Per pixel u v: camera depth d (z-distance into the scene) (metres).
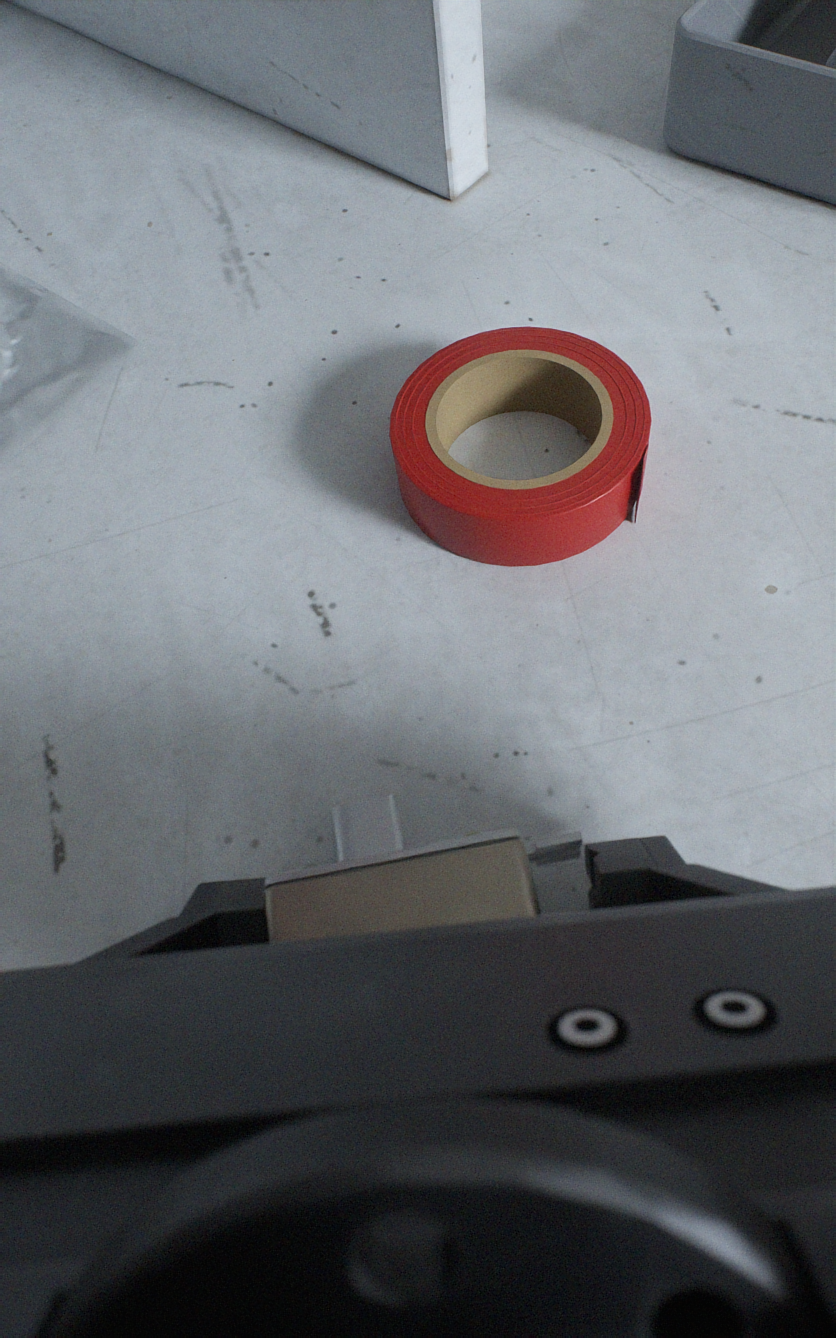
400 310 0.261
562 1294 0.059
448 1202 0.058
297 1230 0.058
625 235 0.267
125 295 0.276
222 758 0.200
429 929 0.121
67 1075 0.096
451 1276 0.059
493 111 0.302
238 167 0.301
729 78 0.253
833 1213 0.066
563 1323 0.060
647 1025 0.094
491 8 0.332
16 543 0.234
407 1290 0.060
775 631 0.202
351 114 0.283
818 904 0.114
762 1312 0.060
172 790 0.197
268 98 0.303
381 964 0.112
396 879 0.153
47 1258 0.075
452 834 0.187
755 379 0.236
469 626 0.210
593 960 0.107
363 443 0.239
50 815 0.197
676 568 0.212
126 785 0.199
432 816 0.189
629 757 0.191
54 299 0.278
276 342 0.260
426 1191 0.058
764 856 0.179
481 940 0.115
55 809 0.198
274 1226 0.058
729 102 0.258
